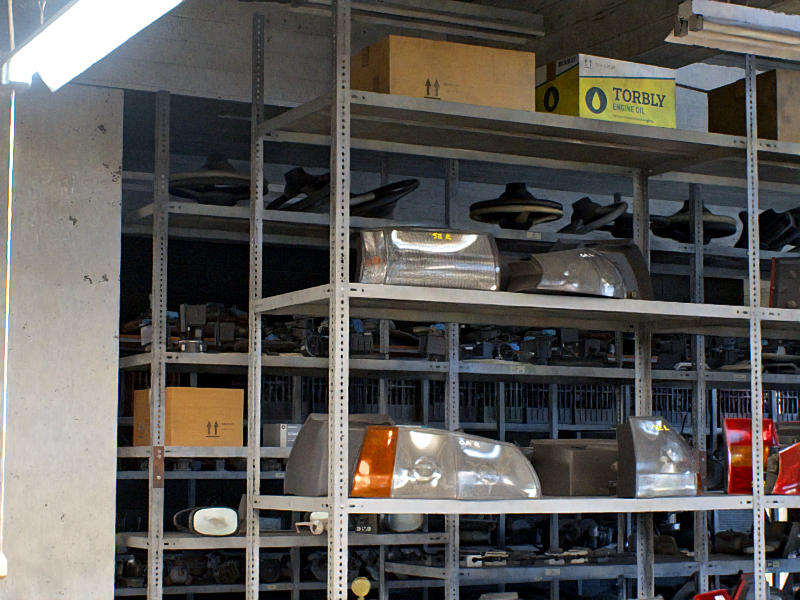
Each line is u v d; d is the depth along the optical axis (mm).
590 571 6755
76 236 6134
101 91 6228
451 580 6449
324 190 6358
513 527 11442
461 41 6837
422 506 4668
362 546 11076
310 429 5080
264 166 10497
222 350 6573
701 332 5950
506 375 7344
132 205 10065
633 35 5755
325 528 6351
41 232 6074
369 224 6418
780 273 5988
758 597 5189
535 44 6323
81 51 3062
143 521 10632
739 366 7372
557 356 7349
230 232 6786
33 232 6060
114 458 6129
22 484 5961
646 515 5771
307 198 6343
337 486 4546
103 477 6103
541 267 4832
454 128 5154
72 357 6087
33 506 5973
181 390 6121
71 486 6044
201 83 6418
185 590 8391
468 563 6662
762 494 5232
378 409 10792
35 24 6129
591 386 11563
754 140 5341
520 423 11395
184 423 6115
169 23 6378
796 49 4619
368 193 6499
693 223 7164
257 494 5102
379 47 4990
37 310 6042
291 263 11275
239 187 6563
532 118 4954
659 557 7353
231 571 8613
